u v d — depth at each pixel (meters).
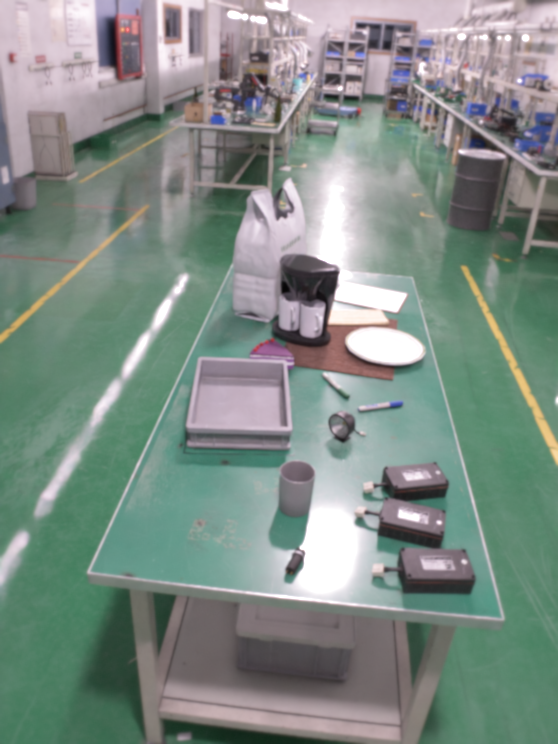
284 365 1.781
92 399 3.103
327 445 1.569
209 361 1.789
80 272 4.619
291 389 1.801
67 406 3.034
